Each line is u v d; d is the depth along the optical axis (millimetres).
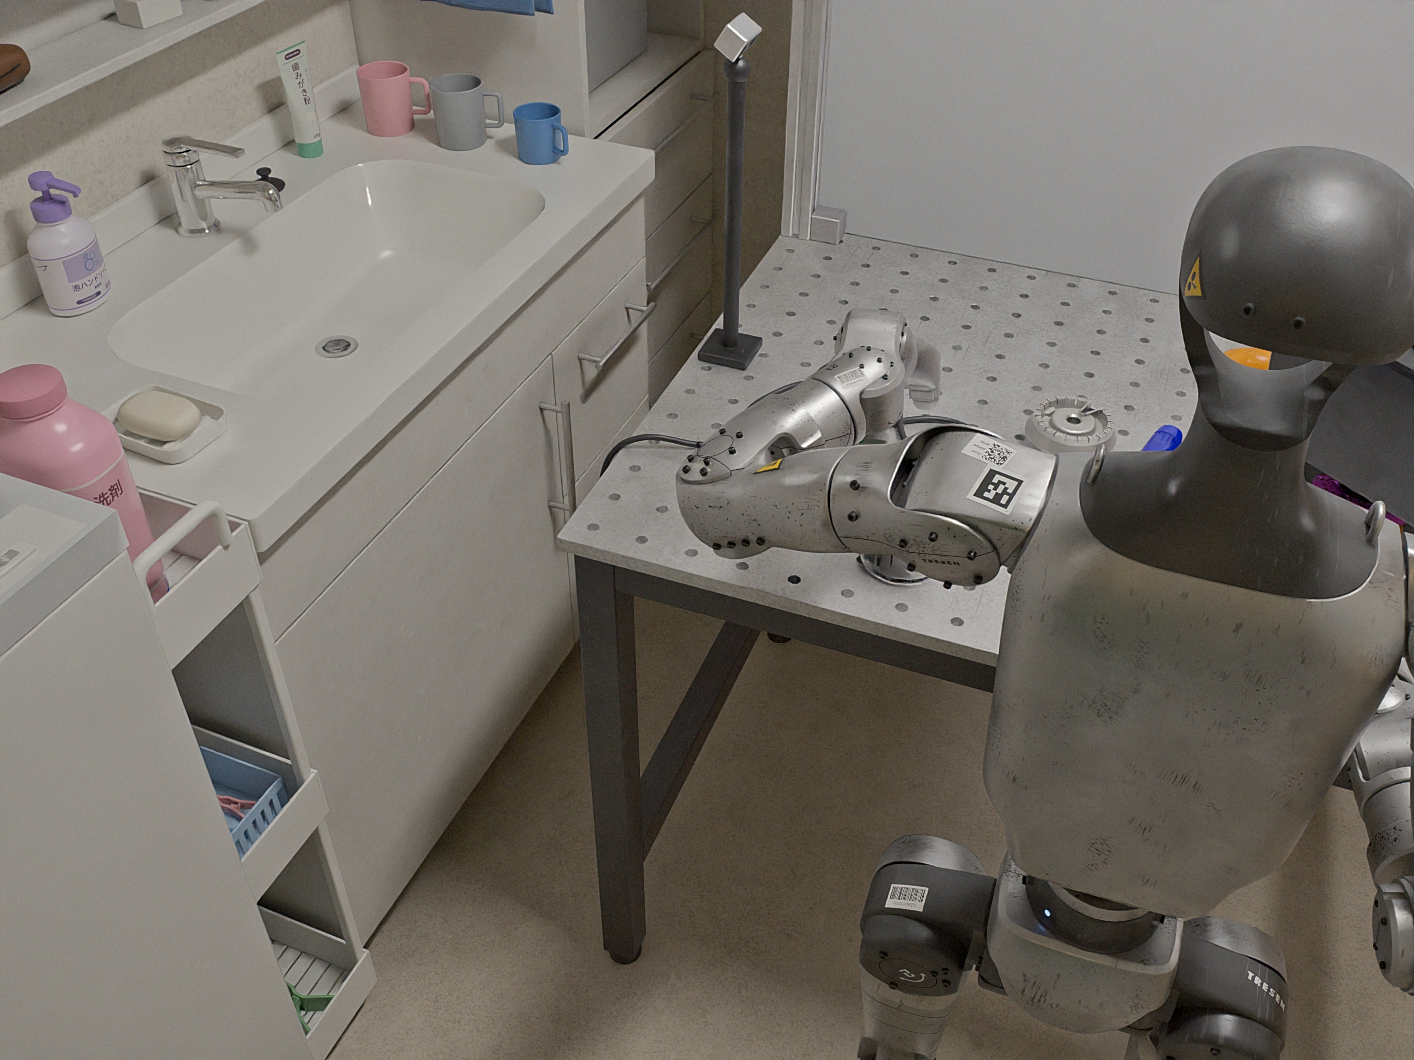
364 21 1908
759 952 1756
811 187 1697
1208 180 1549
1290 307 563
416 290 1780
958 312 1606
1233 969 947
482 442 1614
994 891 966
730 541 859
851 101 1649
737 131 1343
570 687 2127
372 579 1452
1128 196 1595
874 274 1677
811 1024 1677
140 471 1247
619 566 1258
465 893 1820
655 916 1797
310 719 1405
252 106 1767
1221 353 705
